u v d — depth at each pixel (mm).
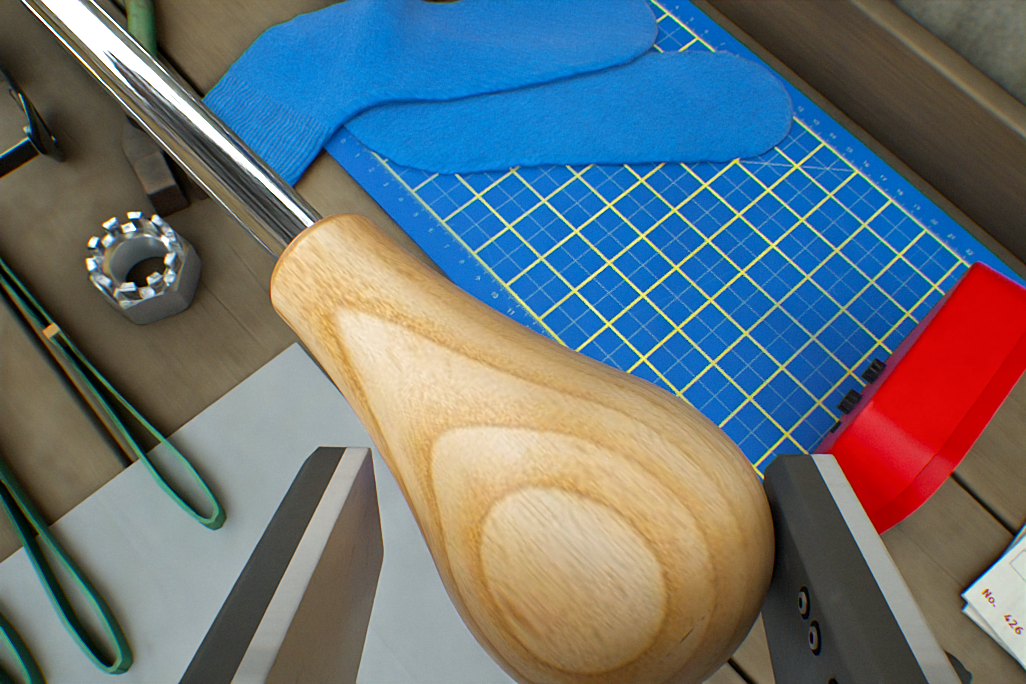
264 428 419
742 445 427
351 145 483
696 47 524
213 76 500
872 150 506
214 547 395
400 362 110
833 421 435
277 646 81
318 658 94
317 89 488
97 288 422
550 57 500
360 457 116
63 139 478
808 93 520
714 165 491
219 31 513
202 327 439
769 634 112
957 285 343
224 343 436
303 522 101
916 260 474
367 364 113
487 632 101
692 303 456
